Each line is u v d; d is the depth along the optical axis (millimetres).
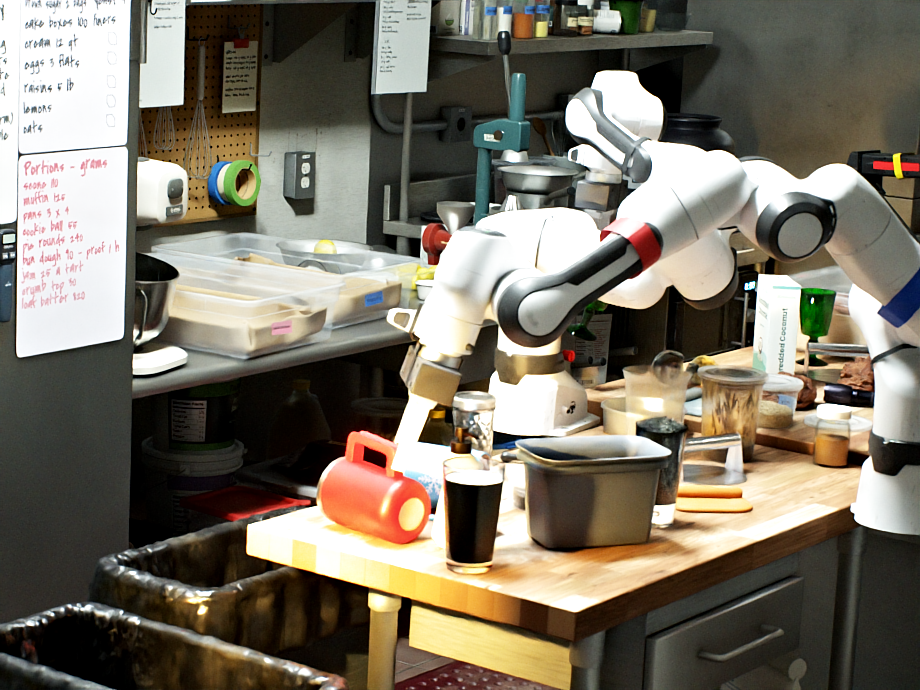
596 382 6773
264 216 6275
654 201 3354
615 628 3346
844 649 3988
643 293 3907
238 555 3796
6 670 3141
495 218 4059
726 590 3480
